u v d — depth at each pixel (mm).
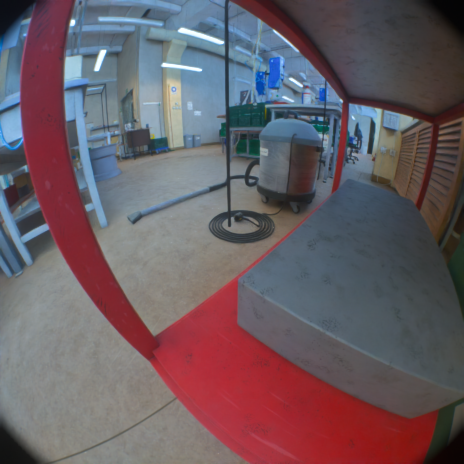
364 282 166
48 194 70
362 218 309
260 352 198
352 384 117
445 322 86
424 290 134
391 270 176
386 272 174
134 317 156
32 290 372
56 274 471
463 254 204
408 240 233
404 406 66
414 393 59
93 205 718
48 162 64
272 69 1897
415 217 324
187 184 1395
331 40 182
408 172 928
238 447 97
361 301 145
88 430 112
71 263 95
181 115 4607
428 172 414
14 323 230
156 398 220
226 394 149
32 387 117
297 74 7329
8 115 204
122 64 3715
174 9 2034
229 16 2808
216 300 276
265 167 858
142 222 835
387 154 1552
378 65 203
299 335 149
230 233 734
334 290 162
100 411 160
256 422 118
